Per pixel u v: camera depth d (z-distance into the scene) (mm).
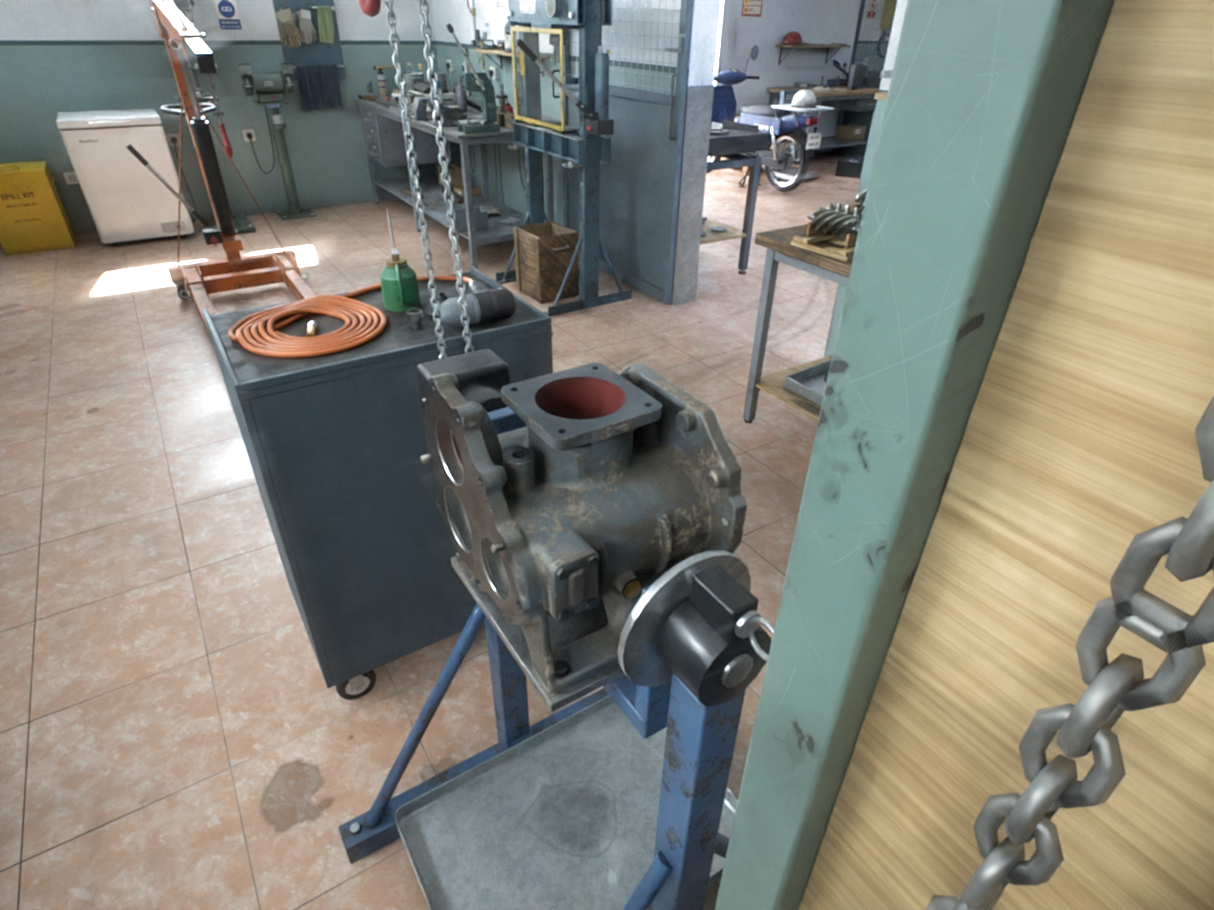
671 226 3960
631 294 4315
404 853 1464
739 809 368
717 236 4561
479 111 5225
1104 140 166
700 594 688
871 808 310
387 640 1686
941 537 237
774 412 3127
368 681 1779
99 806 1537
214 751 1655
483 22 5228
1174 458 172
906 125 183
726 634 668
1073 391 188
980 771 252
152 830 1494
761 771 338
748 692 1830
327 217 5860
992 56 161
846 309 217
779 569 2239
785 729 311
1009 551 217
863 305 211
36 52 4722
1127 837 211
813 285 4619
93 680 1821
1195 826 193
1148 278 166
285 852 1461
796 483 2654
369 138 5915
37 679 1820
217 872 1425
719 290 4499
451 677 1366
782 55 8113
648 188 4066
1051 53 154
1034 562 211
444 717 1747
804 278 4739
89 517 2395
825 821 339
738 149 4228
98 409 3030
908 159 185
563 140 3759
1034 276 188
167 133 5315
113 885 1400
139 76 5072
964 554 231
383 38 5809
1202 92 148
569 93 3413
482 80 4155
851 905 344
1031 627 218
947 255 184
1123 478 183
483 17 5206
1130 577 136
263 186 5831
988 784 250
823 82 8642
